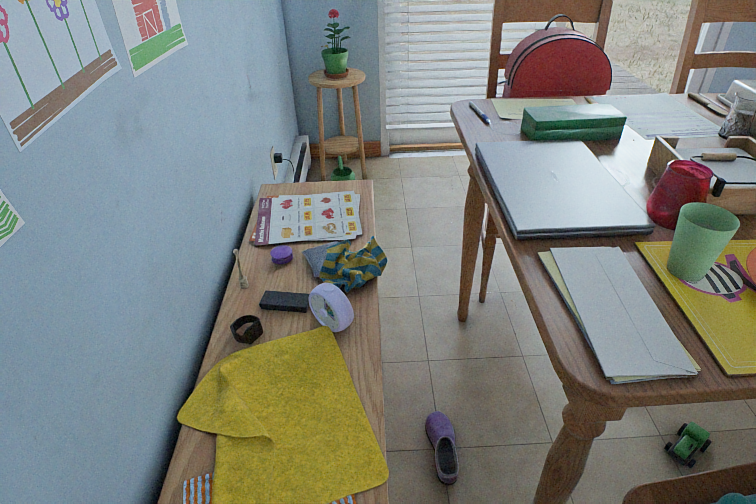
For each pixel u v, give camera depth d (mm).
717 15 1481
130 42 763
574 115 1028
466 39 2260
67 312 581
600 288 645
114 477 664
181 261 943
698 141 1032
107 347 666
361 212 1391
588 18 1492
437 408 1374
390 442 1293
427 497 1170
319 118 2281
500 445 1276
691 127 1092
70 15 604
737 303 621
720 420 1309
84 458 598
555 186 844
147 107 819
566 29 1386
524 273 690
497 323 1637
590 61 1324
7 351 479
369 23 2272
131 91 764
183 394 922
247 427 820
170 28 925
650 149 1004
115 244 700
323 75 2226
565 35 1320
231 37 1355
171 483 756
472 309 1695
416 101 2451
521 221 758
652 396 520
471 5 2196
